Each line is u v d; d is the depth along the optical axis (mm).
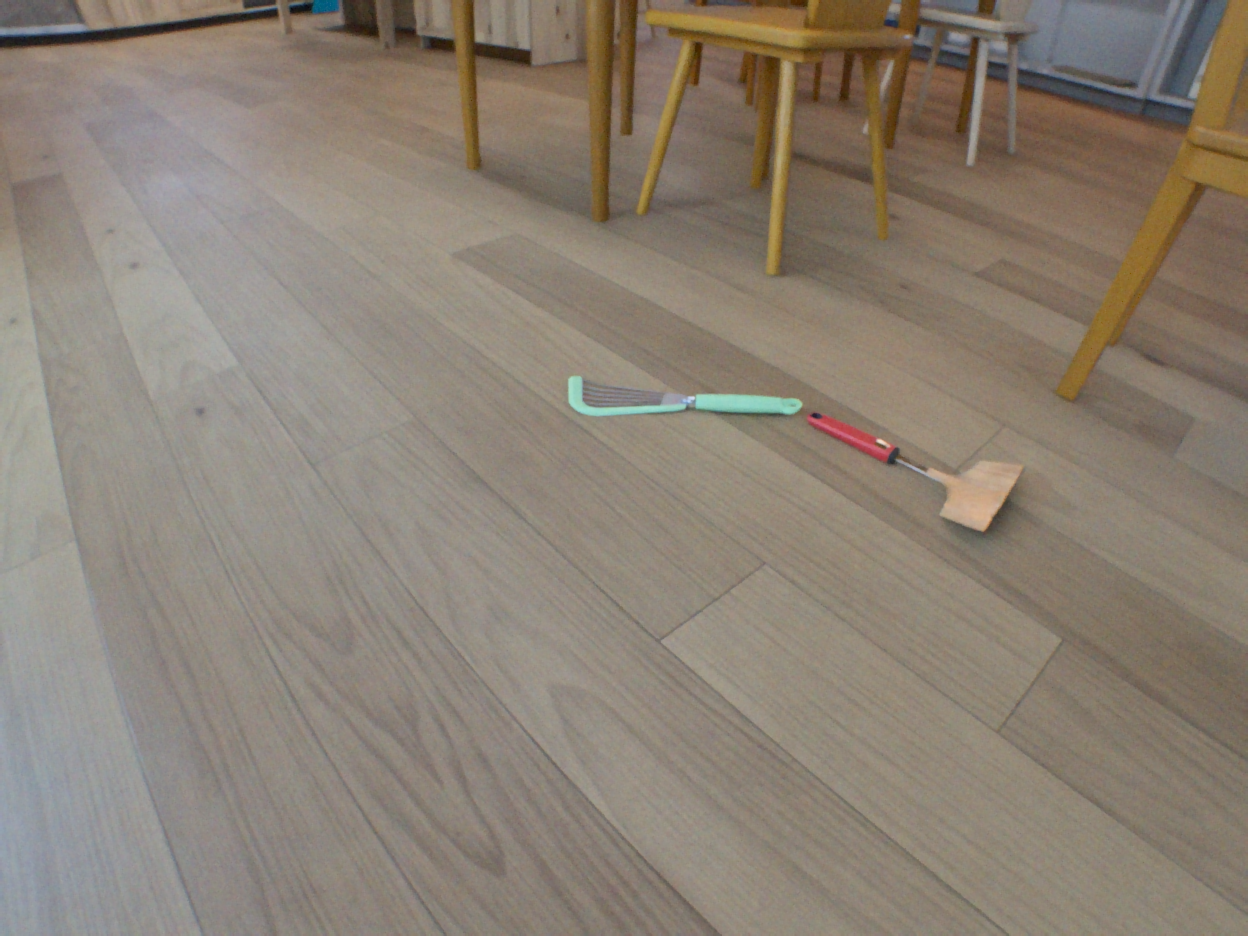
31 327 1208
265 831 531
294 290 1298
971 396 1063
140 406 1000
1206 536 829
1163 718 624
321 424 970
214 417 980
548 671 678
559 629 717
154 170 2038
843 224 1602
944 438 978
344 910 488
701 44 2716
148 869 494
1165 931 474
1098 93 3476
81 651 652
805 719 641
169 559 762
